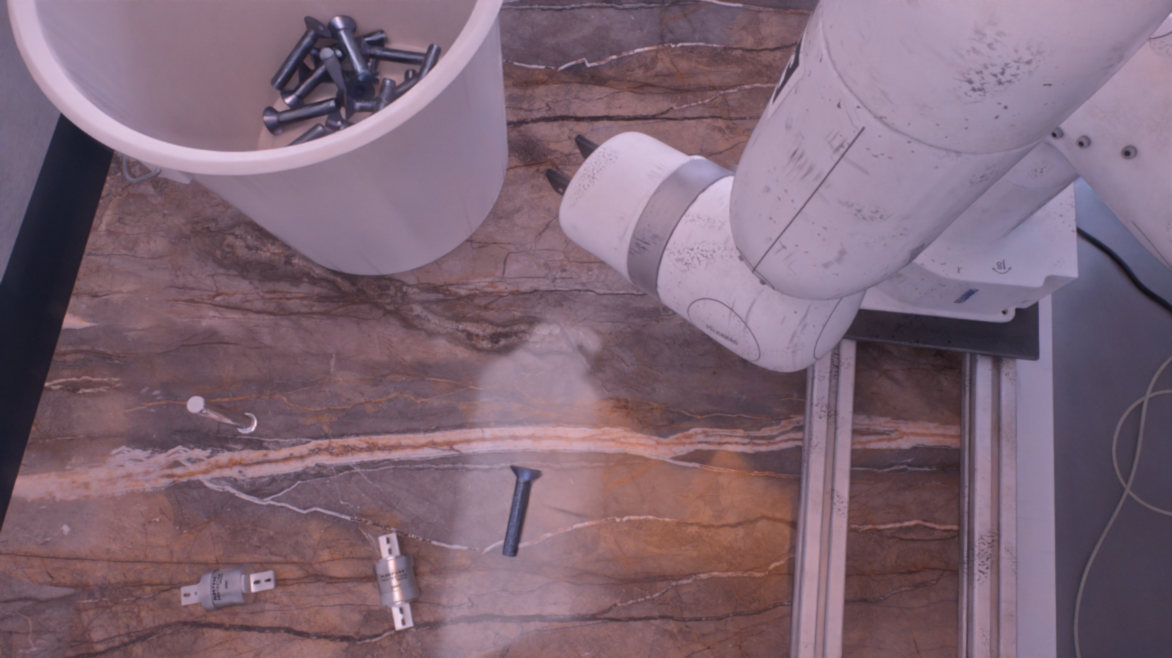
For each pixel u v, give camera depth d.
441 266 0.693
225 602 0.604
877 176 0.255
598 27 0.750
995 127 0.221
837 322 0.397
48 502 0.646
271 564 0.633
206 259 0.696
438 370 0.670
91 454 0.655
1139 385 1.578
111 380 0.671
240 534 0.639
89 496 0.647
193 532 0.639
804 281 0.322
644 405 0.661
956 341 0.635
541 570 0.630
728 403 0.661
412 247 0.641
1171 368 1.586
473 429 0.658
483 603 0.624
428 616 0.622
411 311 0.683
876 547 0.632
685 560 0.631
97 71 0.504
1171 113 0.377
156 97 0.574
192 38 0.615
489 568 0.630
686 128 0.723
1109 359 1.591
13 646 0.619
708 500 0.642
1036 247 0.575
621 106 0.729
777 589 0.625
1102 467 1.539
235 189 0.496
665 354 0.672
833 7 0.233
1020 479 0.647
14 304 1.403
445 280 0.690
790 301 0.384
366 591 0.627
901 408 0.659
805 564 0.600
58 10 0.483
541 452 0.653
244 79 0.683
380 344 0.676
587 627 0.619
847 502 0.611
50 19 0.472
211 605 0.602
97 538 0.639
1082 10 0.188
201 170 0.431
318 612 0.623
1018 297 0.589
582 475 0.648
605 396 0.663
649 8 0.755
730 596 0.624
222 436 0.658
